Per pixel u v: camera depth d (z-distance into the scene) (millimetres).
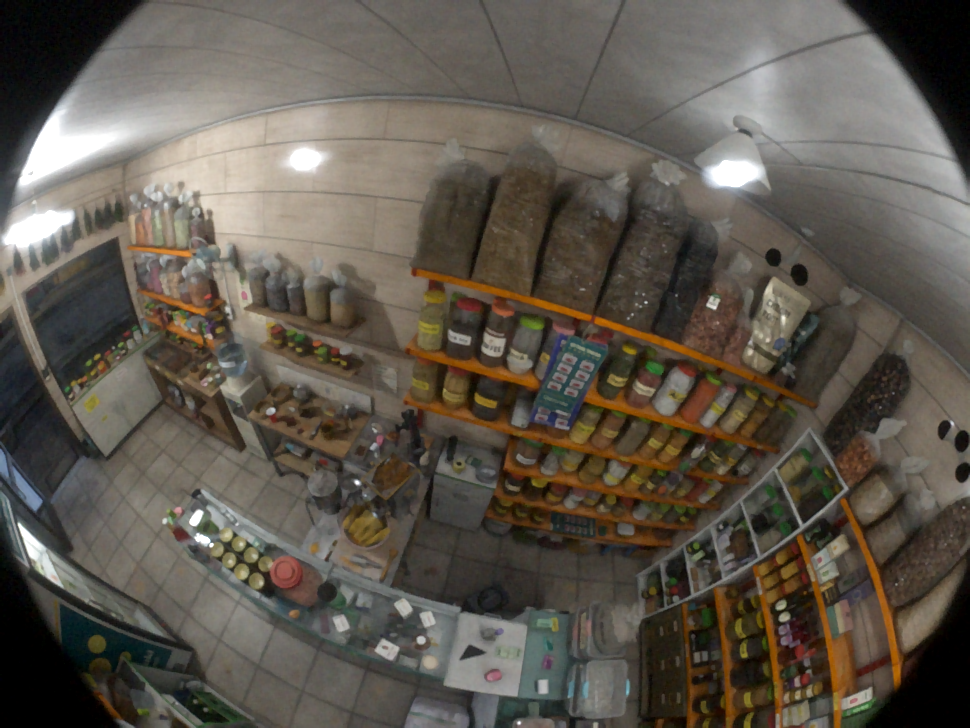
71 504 938
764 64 186
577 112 941
